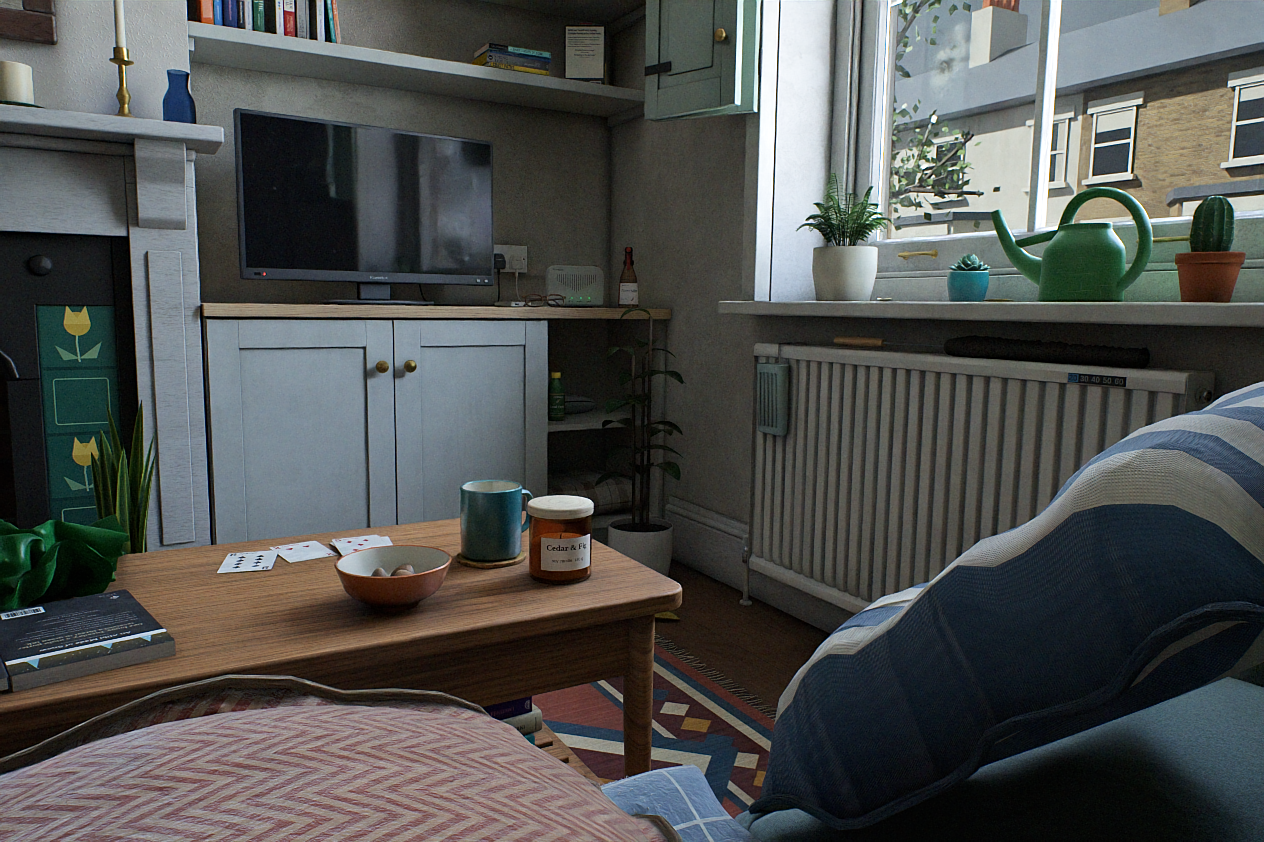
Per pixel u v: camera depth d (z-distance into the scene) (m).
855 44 2.279
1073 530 0.373
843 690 0.528
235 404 2.170
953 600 0.438
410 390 2.381
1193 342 1.406
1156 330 1.455
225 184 2.460
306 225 2.346
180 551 1.190
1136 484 0.352
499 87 2.616
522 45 2.835
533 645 1.004
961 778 0.439
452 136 2.558
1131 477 0.356
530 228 2.921
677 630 2.161
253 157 2.252
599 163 3.017
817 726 0.551
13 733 0.763
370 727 0.411
